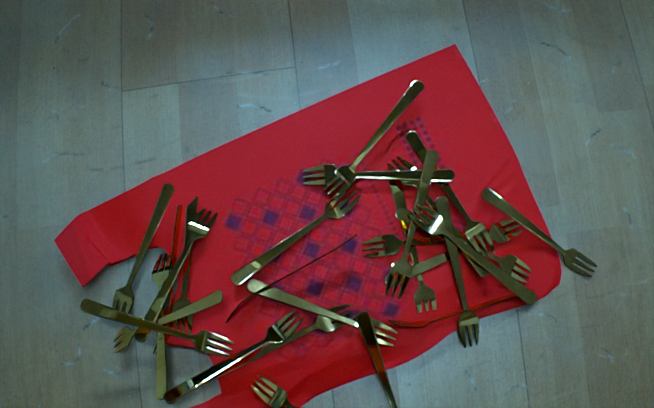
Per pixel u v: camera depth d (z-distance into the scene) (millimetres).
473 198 700
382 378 655
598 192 707
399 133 716
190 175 705
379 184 704
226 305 676
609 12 749
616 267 690
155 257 703
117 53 750
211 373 632
